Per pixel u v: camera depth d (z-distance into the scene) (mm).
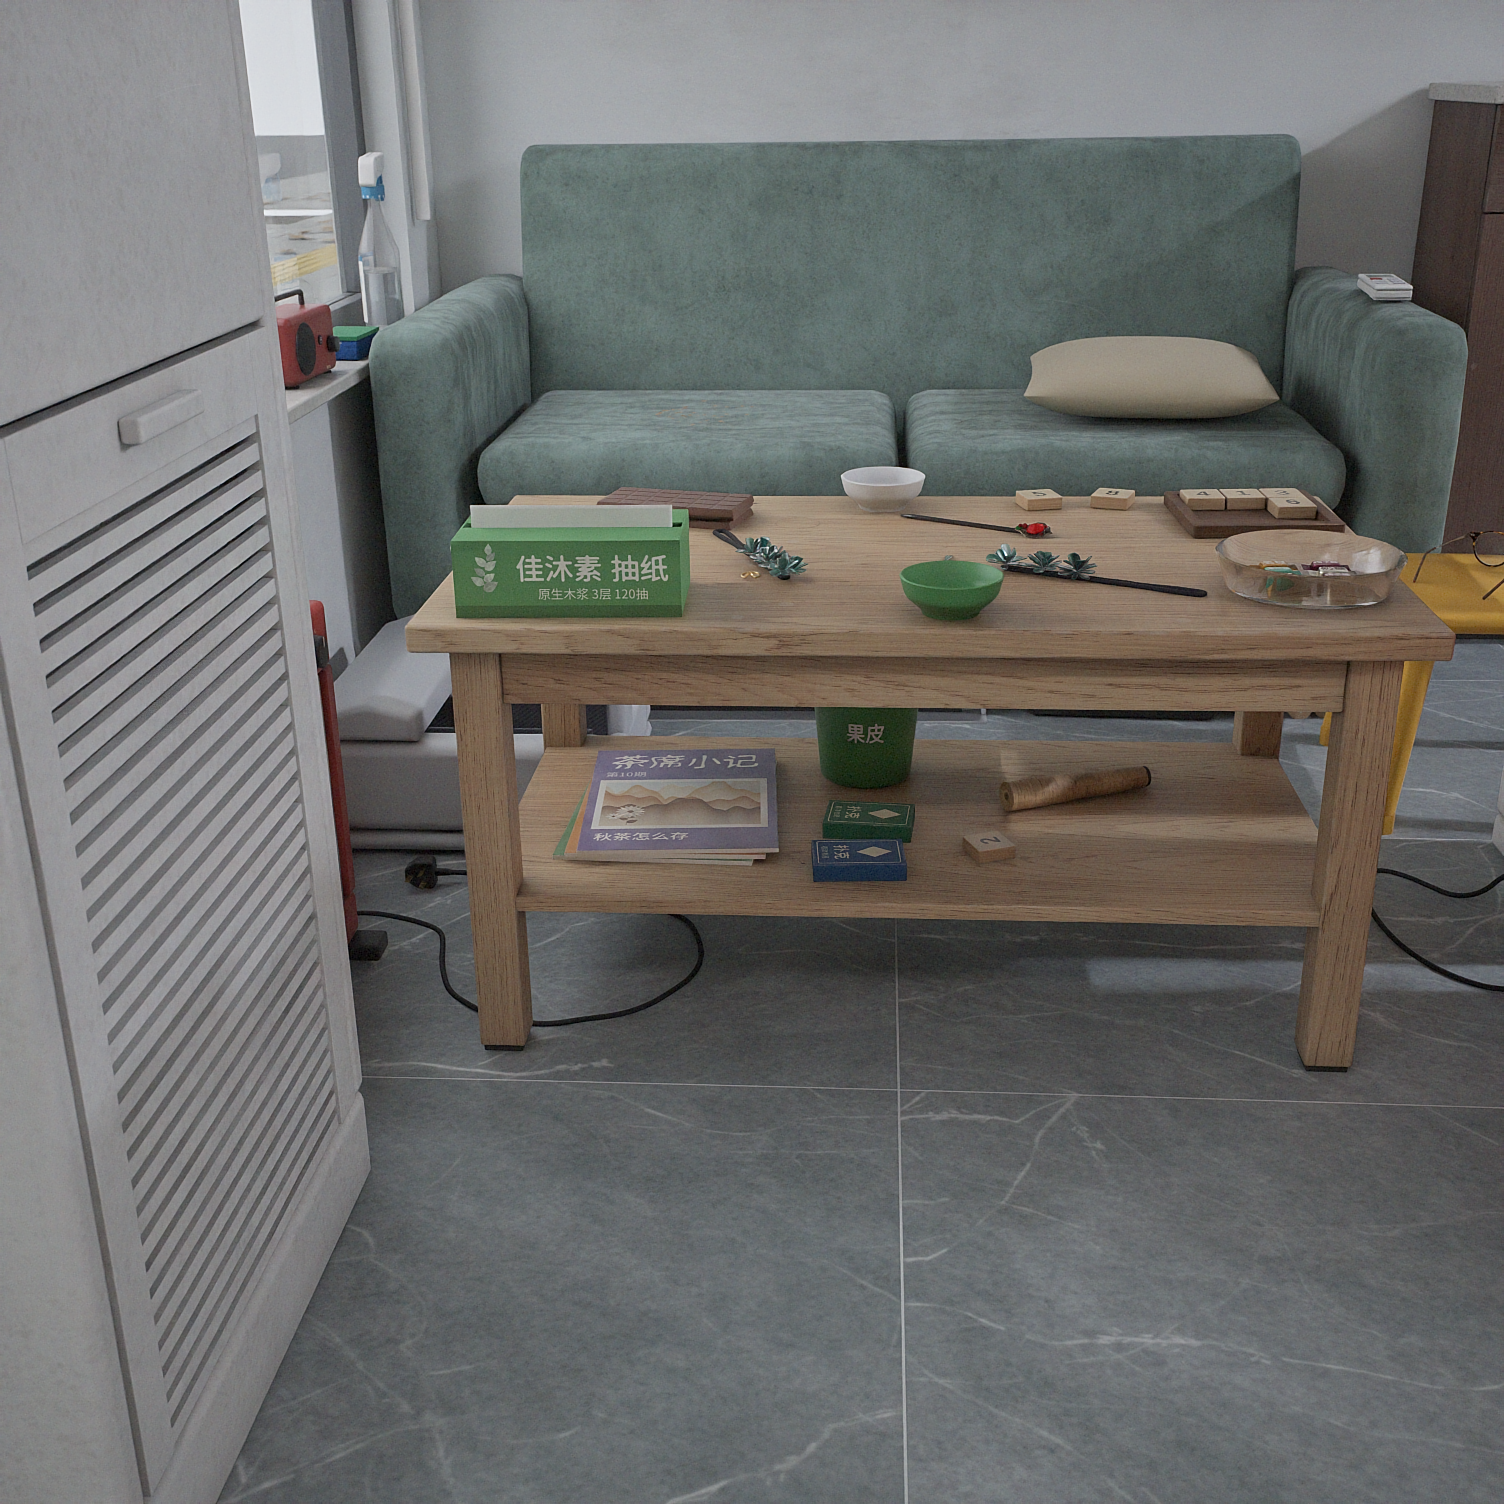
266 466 1243
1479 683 2687
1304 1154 1546
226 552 1184
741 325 2887
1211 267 2818
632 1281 1396
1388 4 2798
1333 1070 1669
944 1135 1579
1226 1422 1247
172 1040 1097
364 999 1824
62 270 933
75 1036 958
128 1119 1043
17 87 885
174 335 1080
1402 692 2124
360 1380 1298
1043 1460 1215
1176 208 2804
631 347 2906
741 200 2848
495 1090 1658
